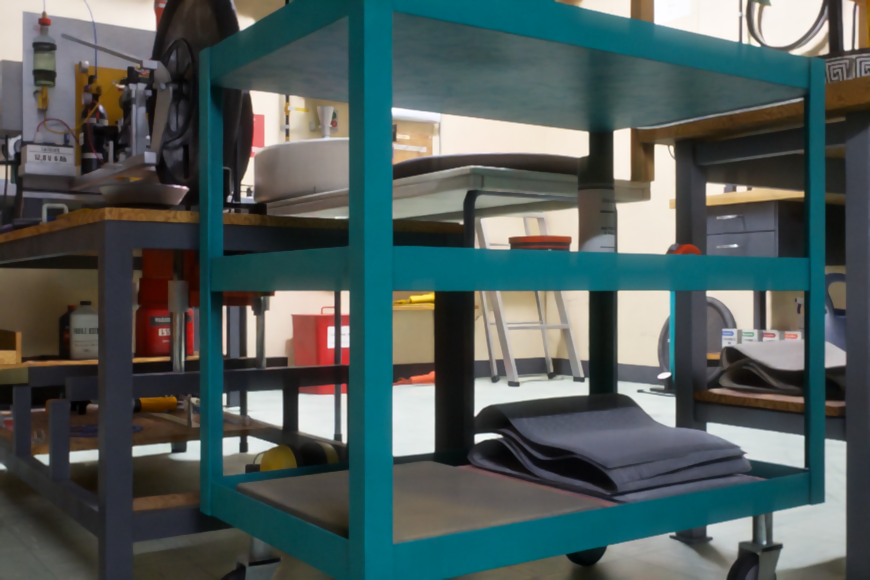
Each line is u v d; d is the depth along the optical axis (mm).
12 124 2490
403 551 1048
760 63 1385
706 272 1321
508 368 5069
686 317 1921
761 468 1552
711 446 1488
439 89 1444
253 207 1749
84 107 2584
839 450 3020
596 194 1699
